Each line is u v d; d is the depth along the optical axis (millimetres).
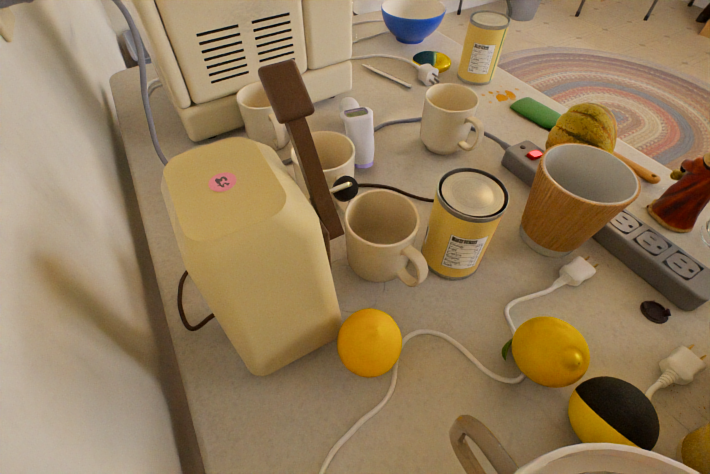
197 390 351
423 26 769
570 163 432
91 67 735
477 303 410
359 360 310
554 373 306
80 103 520
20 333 188
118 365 285
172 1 437
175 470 306
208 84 526
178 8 445
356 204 403
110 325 302
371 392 350
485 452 317
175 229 233
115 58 1301
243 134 615
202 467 375
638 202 509
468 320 397
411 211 395
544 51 2422
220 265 214
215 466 311
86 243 326
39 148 312
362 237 450
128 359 309
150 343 382
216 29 483
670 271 400
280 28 528
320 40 574
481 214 348
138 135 616
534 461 165
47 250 252
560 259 448
